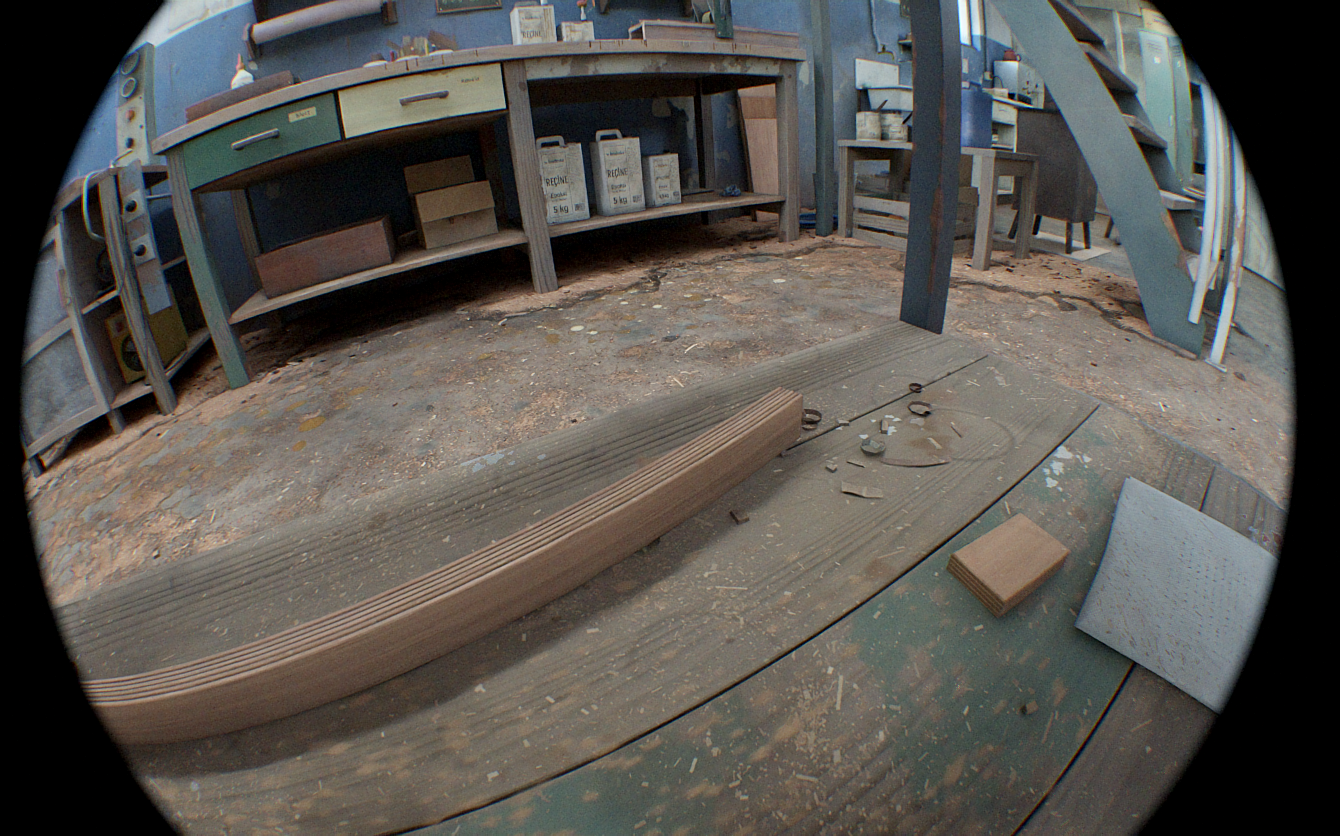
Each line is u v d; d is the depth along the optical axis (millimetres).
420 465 862
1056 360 1007
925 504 326
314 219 1863
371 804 174
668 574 298
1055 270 1640
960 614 244
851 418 433
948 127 488
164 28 1054
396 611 232
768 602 272
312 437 992
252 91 1023
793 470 377
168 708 167
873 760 185
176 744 173
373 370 1301
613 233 2582
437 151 2010
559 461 415
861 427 419
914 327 607
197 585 294
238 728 194
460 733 212
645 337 1305
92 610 246
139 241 1007
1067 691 186
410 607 235
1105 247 2151
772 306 1442
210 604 278
